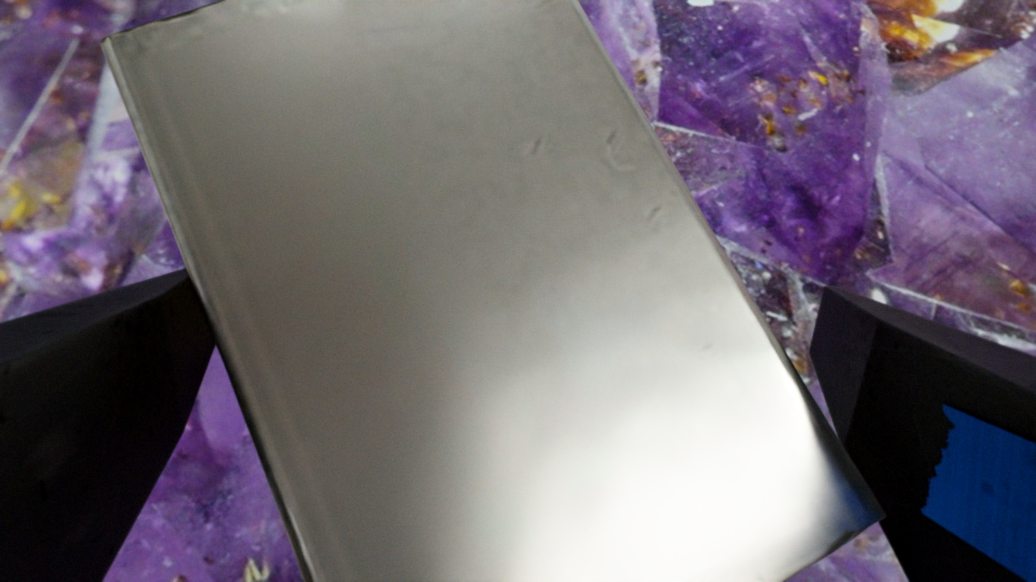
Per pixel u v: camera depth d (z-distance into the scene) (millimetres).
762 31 197
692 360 88
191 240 88
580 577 80
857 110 187
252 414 82
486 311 88
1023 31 197
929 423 81
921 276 169
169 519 148
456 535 80
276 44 97
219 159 91
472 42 99
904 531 85
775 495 84
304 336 85
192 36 96
